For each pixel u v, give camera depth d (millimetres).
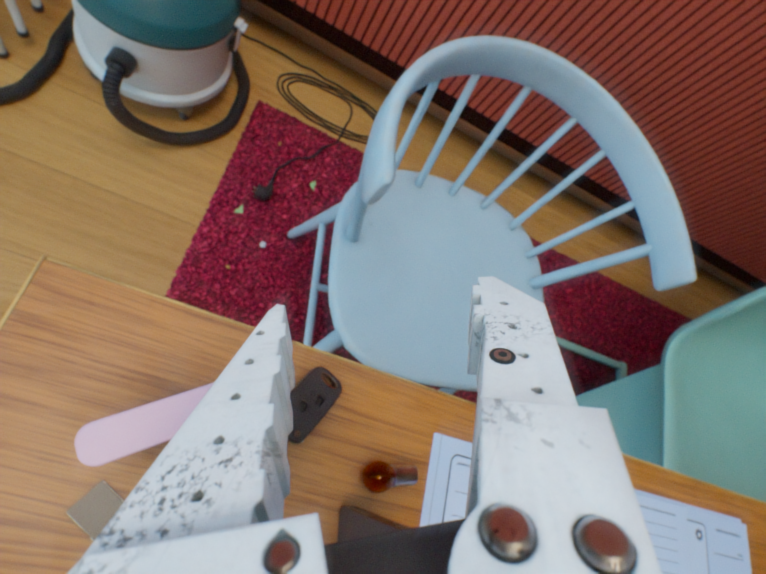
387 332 711
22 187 960
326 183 1279
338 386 342
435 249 808
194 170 1136
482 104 1338
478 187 1560
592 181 1523
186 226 1085
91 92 1083
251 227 1138
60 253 953
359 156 1358
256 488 64
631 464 465
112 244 1002
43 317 285
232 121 1190
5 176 952
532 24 1091
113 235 1009
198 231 1084
